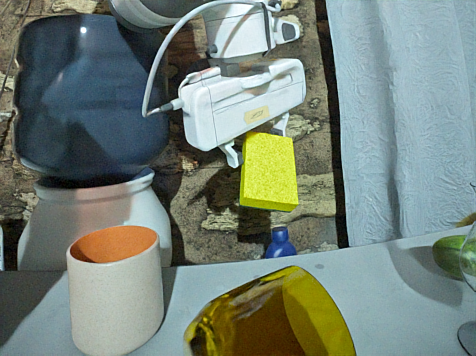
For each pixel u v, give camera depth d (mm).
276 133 407
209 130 315
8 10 696
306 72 720
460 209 555
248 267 315
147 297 203
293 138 700
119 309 188
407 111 553
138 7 270
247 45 316
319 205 678
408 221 516
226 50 322
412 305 222
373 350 181
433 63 627
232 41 317
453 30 601
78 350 192
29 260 340
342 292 254
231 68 387
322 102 729
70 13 700
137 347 191
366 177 626
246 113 348
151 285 209
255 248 660
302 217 683
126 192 407
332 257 323
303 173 686
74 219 364
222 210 655
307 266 308
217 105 323
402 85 559
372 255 317
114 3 337
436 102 617
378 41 608
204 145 312
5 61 670
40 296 258
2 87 602
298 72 402
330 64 749
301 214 675
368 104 643
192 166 679
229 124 333
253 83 339
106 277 189
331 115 726
